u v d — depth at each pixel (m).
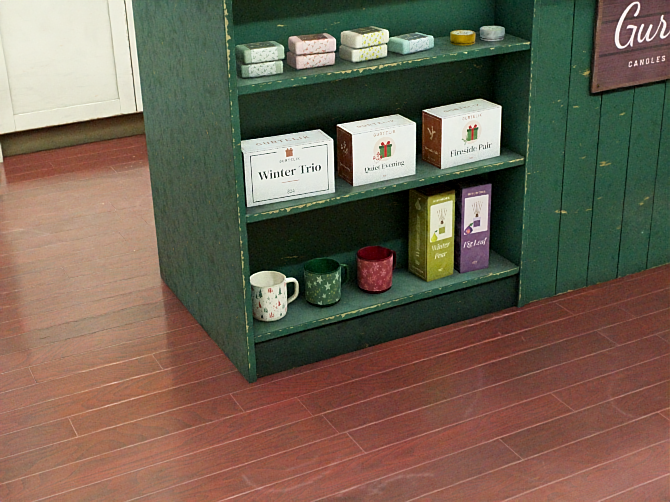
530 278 2.445
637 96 2.395
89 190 3.250
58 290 2.605
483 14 2.283
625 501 1.790
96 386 2.181
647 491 1.813
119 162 3.487
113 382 2.194
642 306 2.444
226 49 1.884
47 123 3.543
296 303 2.270
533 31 2.185
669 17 2.337
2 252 2.829
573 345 2.285
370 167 2.161
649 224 2.565
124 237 2.902
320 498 1.819
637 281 2.566
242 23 2.032
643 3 2.288
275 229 2.235
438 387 2.142
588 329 2.350
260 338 2.150
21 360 2.289
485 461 1.905
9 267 2.739
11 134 3.554
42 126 3.538
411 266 2.390
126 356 2.293
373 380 2.174
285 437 1.992
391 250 2.335
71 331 2.406
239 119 2.103
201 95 2.062
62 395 2.152
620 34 2.289
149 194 3.204
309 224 2.270
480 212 2.342
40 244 2.873
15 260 2.779
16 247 2.858
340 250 2.333
